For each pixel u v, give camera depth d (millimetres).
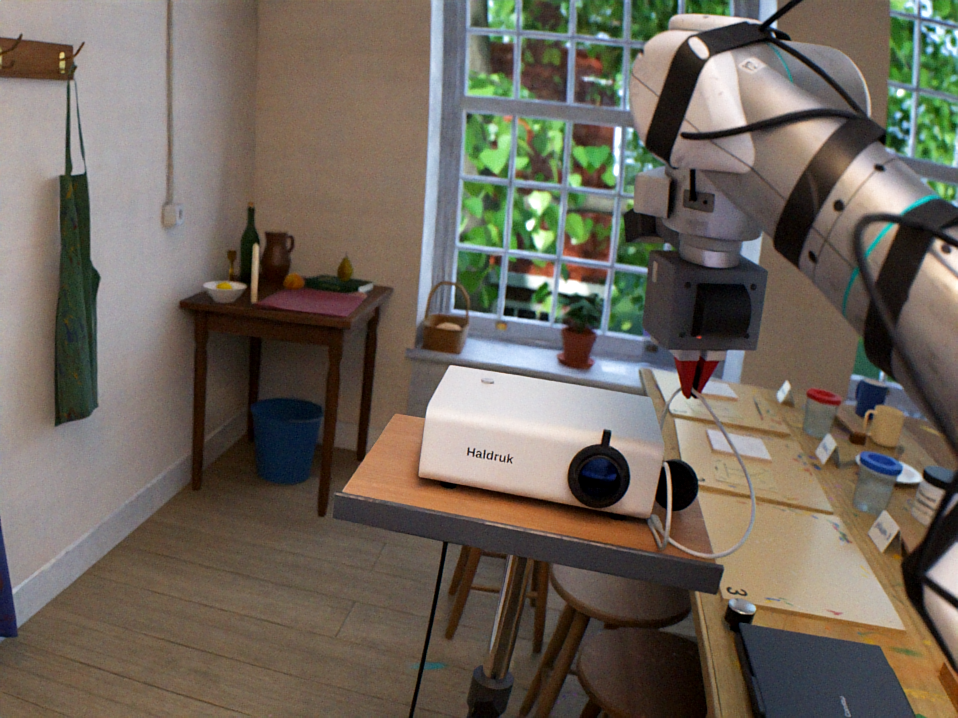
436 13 2971
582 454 741
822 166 398
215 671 2142
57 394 2330
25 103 2010
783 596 956
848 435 1550
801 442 1518
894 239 355
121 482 2794
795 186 415
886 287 363
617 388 2900
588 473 741
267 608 2418
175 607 2438
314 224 3369
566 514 782
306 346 3542
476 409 809
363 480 874
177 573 2622
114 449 2713
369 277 3319
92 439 2577
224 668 2153
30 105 2029
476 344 3397
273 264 3243
